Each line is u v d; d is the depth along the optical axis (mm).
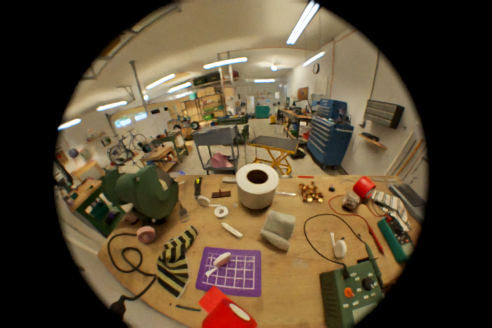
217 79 3772
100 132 2500
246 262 262
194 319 141
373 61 543
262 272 237
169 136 2314
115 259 230
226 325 100
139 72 1619
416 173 405
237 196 475
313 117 2047
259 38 1404
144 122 4740
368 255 169
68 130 1324
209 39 1295
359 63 756
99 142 2570
